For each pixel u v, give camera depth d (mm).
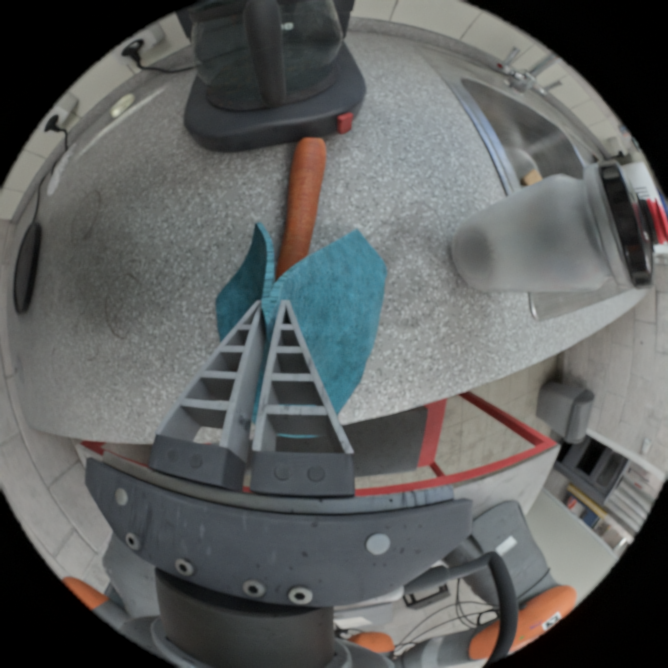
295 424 77
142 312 182
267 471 57
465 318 203
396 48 144
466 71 151
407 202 186
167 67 107
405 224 189
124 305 179
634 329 474
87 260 166
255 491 55
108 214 161
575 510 1963
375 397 207
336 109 134
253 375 93
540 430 1329
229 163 170
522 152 338
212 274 184
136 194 163
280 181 177
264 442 67
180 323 187
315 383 79
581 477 920
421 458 998
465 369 210
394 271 194
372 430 848
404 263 193
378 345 201
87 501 307
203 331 189
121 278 175
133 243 172
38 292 155
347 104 133
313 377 80
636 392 434
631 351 507
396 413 845
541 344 216
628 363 534
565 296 209
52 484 188
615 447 539
